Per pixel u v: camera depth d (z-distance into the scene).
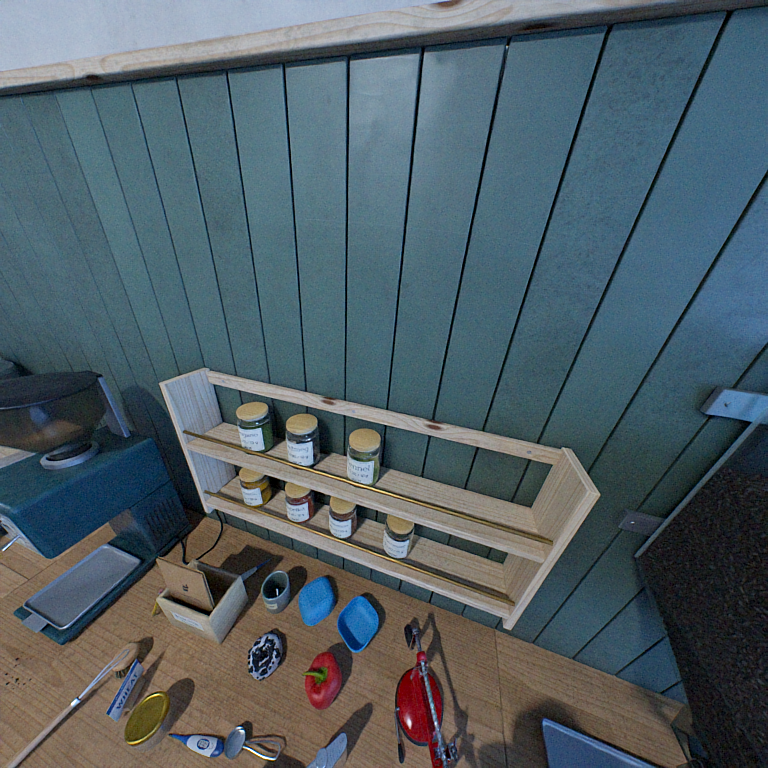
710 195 0.267
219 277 0.487
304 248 0.416
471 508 0.481
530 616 0.630
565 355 0.369
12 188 0.548
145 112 0.401
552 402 0.402
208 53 0.333
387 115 0.317
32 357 0.820
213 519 0.921
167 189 0.444
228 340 0.548
